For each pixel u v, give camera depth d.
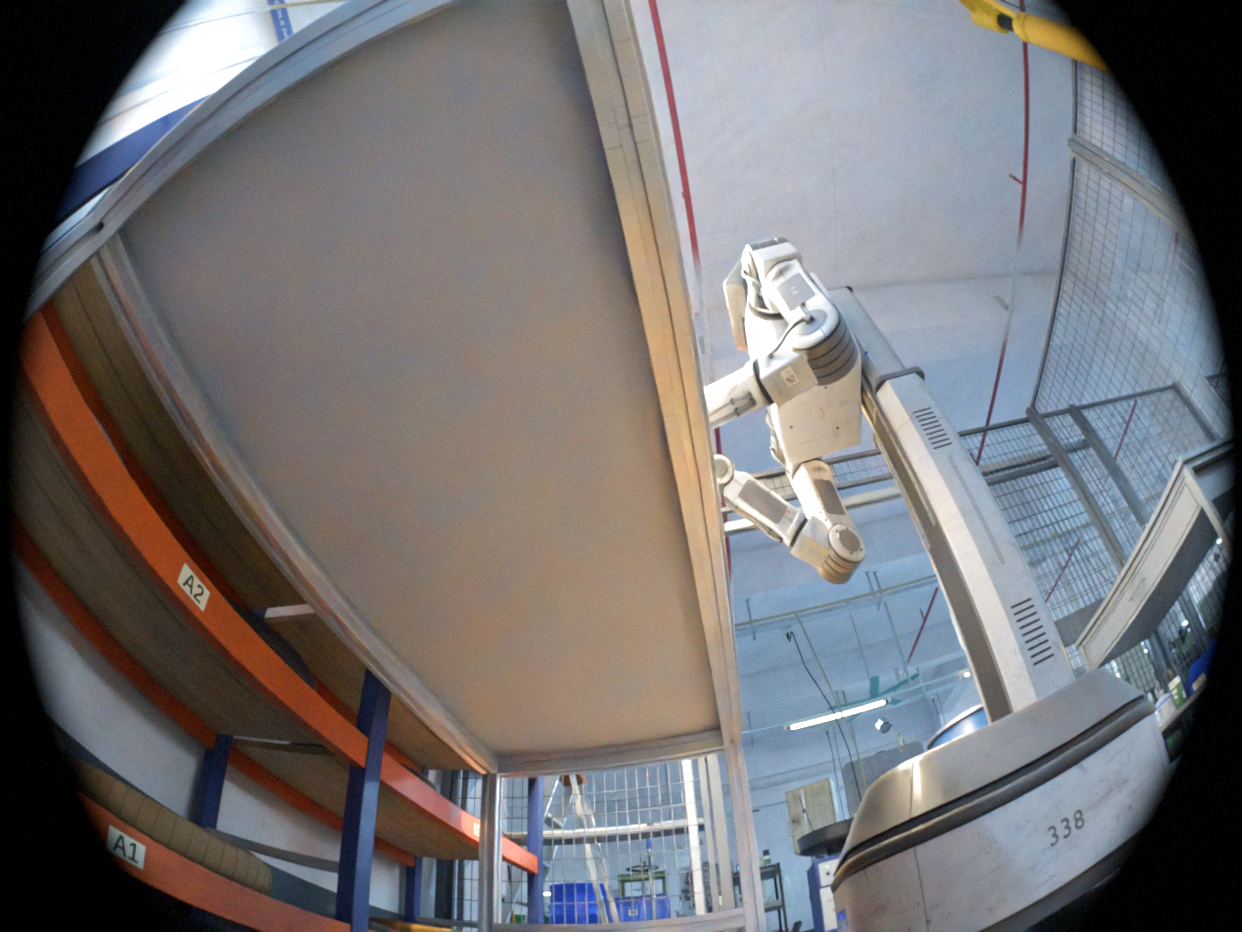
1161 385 3.221
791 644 8.679
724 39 3.324
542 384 0.707
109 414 0.916
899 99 3.533
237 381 0.658
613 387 0.716
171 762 0.973
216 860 0.576
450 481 0.804
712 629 0.997
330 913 1.379
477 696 1.241
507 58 0.448
